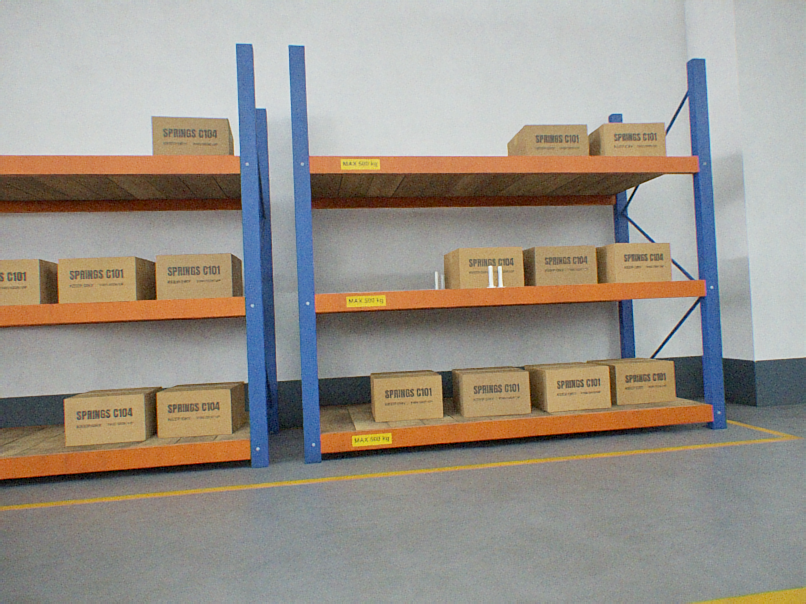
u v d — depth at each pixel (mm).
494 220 3477
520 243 3499
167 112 3192
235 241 3228
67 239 3088
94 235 3110
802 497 1739
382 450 2593
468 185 3064
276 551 1506
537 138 2790
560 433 2597
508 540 1511
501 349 3458
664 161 2723
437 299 2524
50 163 2288
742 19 3319
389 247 3368
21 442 2539
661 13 3704
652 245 2845
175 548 1556
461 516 1705
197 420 2508
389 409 2660
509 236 3489
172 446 2328
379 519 1710
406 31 3427
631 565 1334
